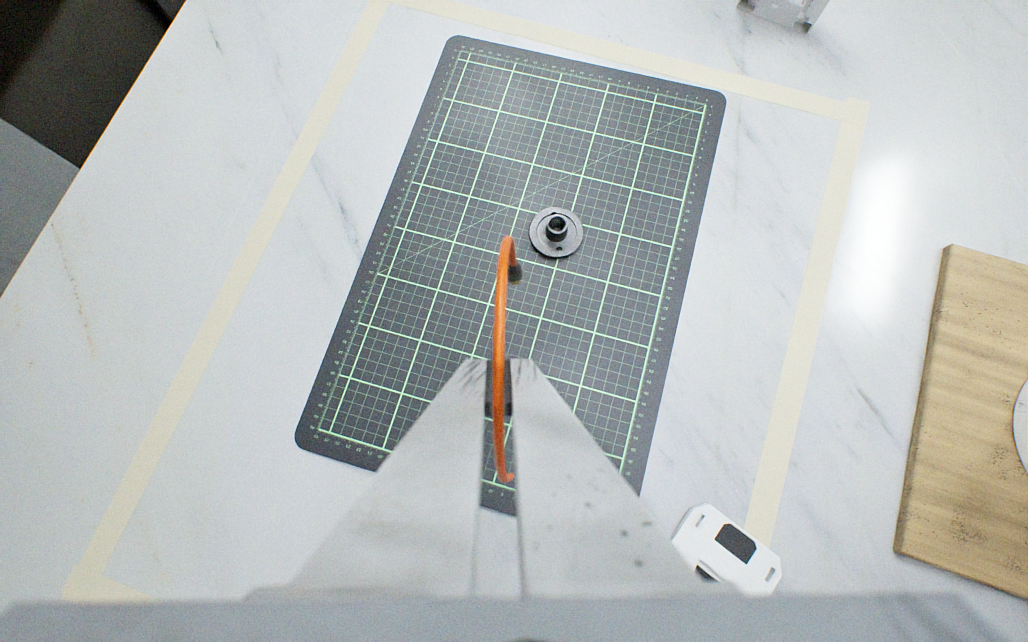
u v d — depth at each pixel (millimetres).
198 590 434
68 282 511
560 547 85
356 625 51
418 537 87
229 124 551
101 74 1220
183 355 487
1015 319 456
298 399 473
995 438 432
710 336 474
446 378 470
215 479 457
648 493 442
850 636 50
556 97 542
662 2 571
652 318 477
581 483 103
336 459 455
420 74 558
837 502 434
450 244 503
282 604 53
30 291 509
